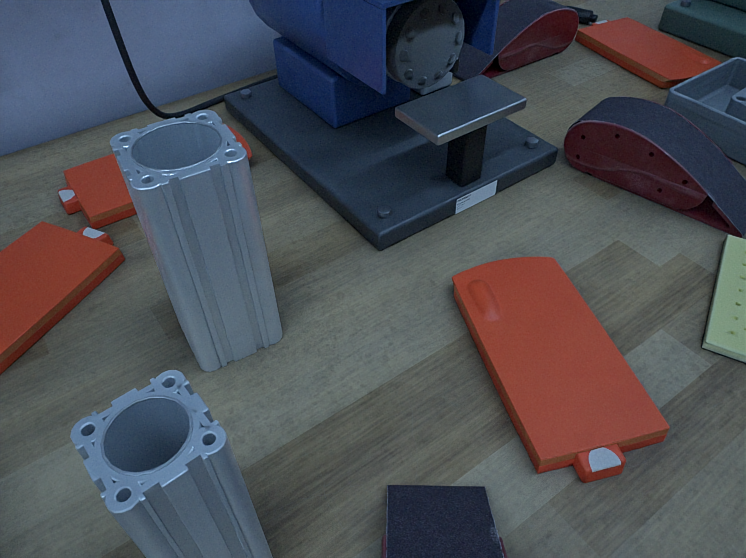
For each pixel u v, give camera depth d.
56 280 0.463
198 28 0.668
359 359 0.424
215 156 0.325
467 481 0.358
